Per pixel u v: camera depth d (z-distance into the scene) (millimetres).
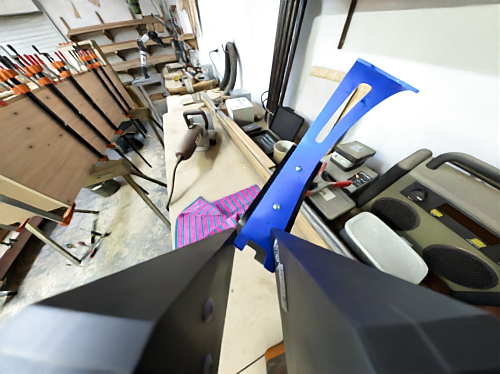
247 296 267
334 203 334
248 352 215
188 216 392
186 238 350
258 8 610
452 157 207
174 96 1530
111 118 1213
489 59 190
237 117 688
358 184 380
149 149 2233
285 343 52
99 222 1365
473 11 185
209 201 425
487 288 184
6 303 903
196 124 577
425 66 261
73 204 672
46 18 2321
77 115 854
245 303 260
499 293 173
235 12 782
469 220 184
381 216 317
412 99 303
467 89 224
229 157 565
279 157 436
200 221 379
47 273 1050
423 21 236
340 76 419
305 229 322
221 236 73
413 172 238
